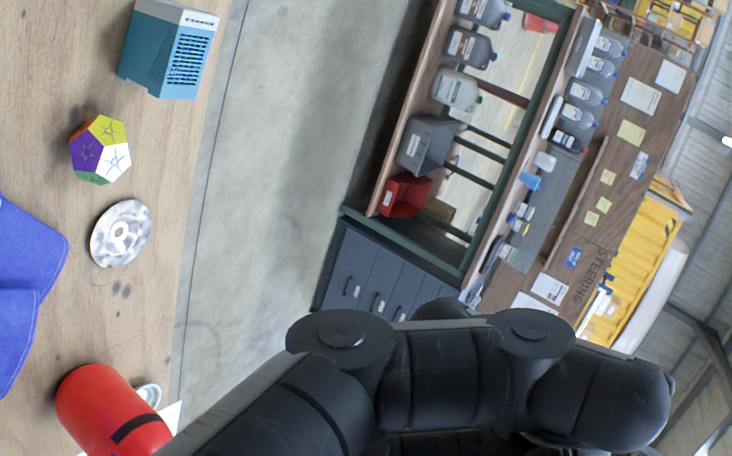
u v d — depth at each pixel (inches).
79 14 16.59
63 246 20.50
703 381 317.04
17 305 18.24
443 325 4.26
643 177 102.22
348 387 3.55
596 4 270.60
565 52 83.86
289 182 96.24
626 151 102.96
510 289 125.95
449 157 143.82
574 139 104.57
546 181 114.64
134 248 25.55
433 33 98.23
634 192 104.13
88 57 18.07
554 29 168.12
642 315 273.65
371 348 3.88
